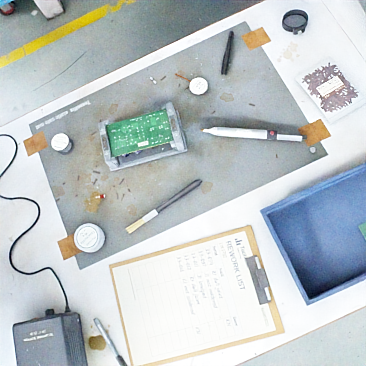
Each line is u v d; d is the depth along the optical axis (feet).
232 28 3.340
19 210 3.221
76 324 2.817
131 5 6.781
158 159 3.139
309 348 4.998
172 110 3.011
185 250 2.917
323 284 2.711
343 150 2.938
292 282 2.758
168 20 6.583
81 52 6.688
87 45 6.706
